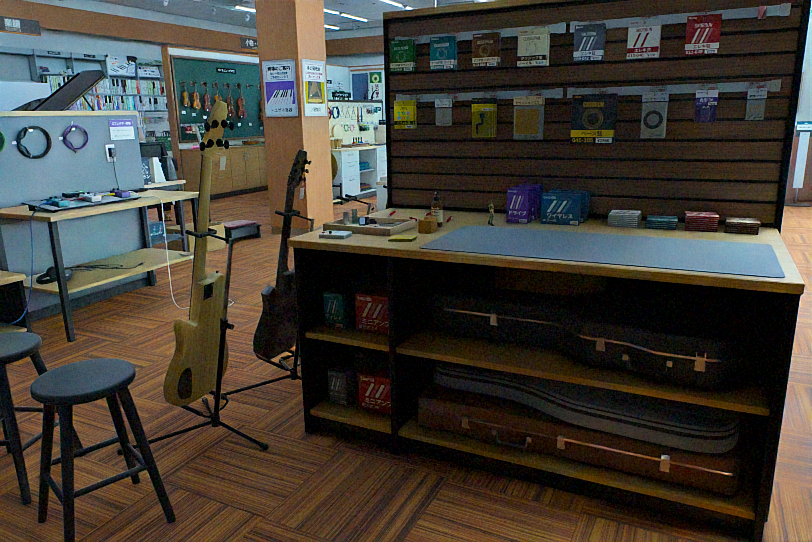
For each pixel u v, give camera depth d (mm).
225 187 9827
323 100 6525
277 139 6421
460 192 2793
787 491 2023
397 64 2640
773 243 2014
